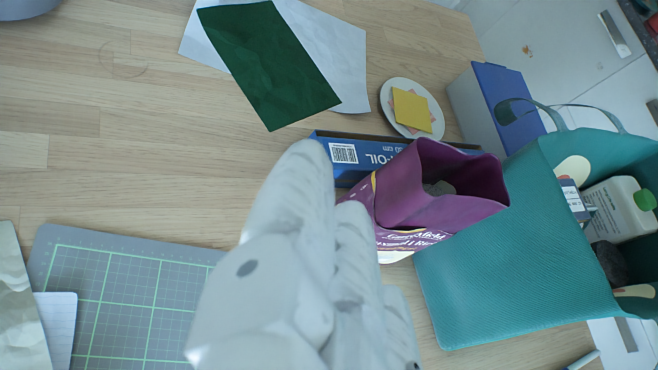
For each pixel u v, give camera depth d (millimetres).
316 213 63
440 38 927
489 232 519
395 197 444
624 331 1658
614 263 606
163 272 470
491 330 517
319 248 60
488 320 520
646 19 1697
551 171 457
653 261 657
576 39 1901
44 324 399
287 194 64
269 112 632
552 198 457
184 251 490
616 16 1757
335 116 689
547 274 461
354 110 701
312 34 745
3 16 489
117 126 519
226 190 549
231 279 51
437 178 521
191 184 531
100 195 477
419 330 592
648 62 1649
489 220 518
